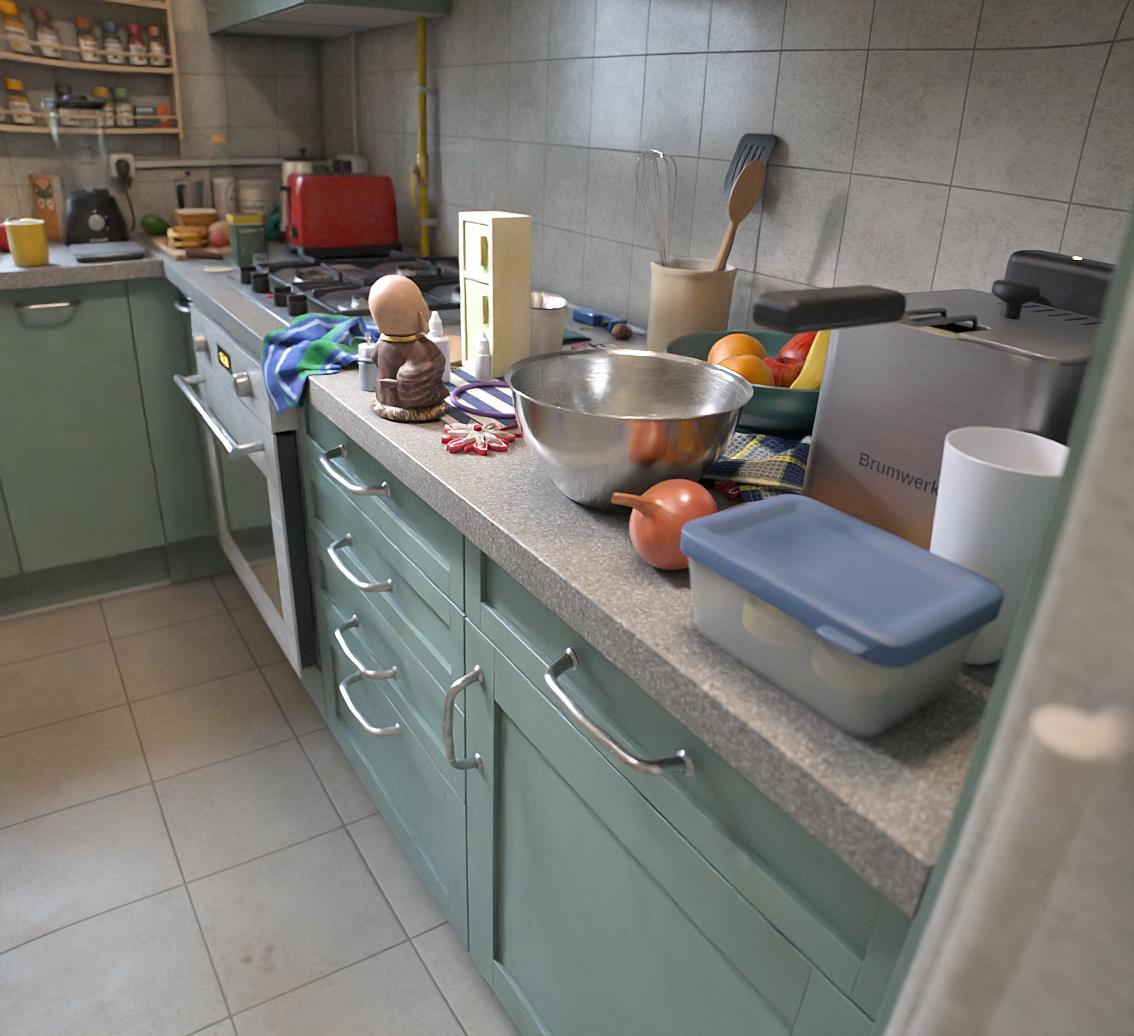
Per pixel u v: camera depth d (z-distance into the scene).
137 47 2.223
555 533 0.743
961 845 0.330
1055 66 0.840
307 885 1.479
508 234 1.099
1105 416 0.252
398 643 1.180
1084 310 0.752
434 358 0.974
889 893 0.445
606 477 0.738
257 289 1.613
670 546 0.655
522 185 1.733
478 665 0.955
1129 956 0.275
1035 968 0.307
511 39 1.659
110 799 1.625
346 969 1.330
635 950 0.797
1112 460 0.251
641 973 0.797
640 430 0.702
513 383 0.807
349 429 1.043
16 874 1.441
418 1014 1.267
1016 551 0.536
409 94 2.078
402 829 1.354
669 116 1.336
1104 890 0.278
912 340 0.645
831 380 0.718
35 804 1.593
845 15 1.031
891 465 0.684
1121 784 0.267
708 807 0.652
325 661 1.556
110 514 2.171
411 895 1.475
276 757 1.774
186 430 2.202
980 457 0.594
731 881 0.632
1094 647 0.267
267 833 1.582
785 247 1.196
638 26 1.350
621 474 0.732
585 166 1.544
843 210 1.103
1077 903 0.287
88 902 1.400
